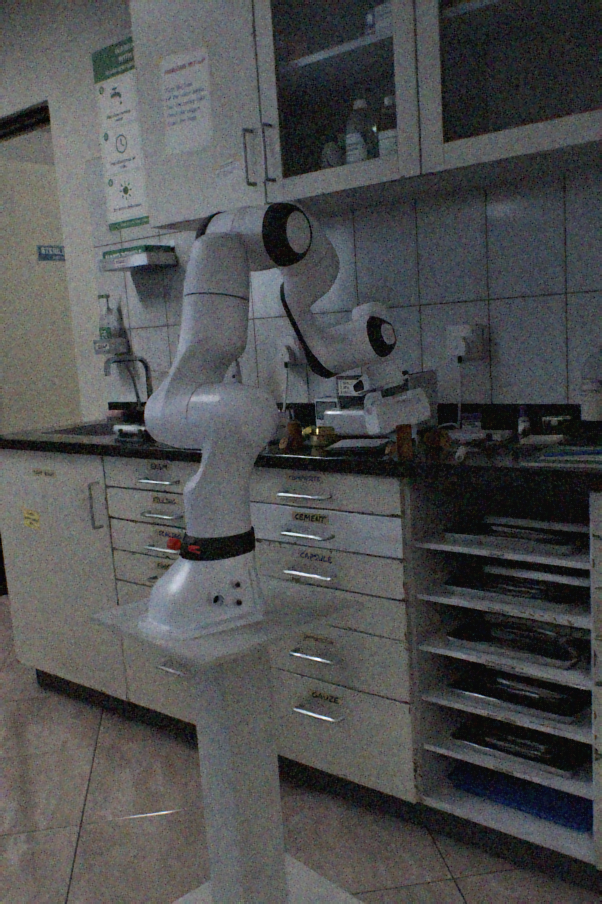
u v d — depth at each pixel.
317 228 1.544
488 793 1.844
